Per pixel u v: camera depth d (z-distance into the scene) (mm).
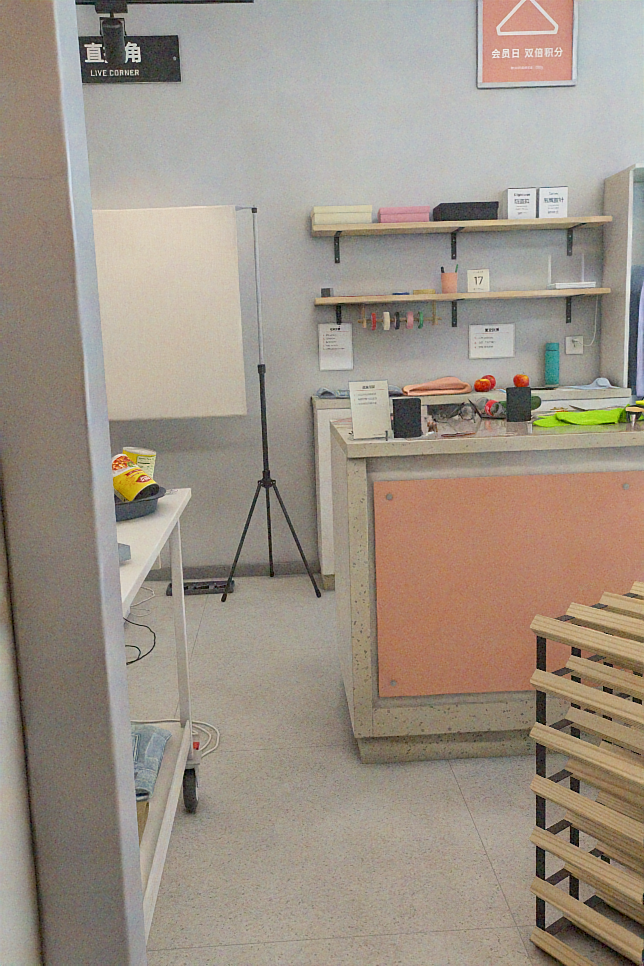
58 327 122
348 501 2211
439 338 4169
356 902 1784
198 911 1774
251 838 2025
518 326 4179
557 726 1594
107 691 131
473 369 4202
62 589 128
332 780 2277
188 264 3756
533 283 4149
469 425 2484
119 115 3932
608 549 2274
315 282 4096
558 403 3866
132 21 3872
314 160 4006
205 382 3843
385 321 3984
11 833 125
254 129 3971
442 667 2304
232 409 3869
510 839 1987
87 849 135
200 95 3936
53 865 135
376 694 2319
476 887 1820
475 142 4030
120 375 3820
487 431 2310
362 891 1818
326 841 2002
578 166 4072
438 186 4054
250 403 4173
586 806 1493
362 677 2290
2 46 115
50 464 125
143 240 3730
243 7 3886
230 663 3136
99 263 3735
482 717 2326
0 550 125
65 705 131
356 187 4035
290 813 2125
